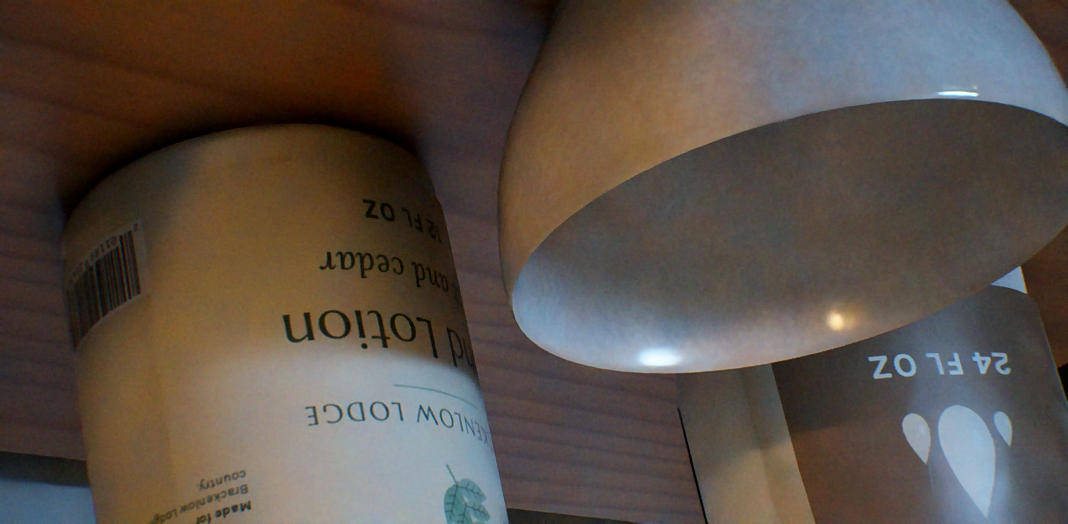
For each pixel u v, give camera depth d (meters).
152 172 0.444
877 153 0.466
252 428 0.420
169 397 0.426
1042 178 0.440
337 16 0.423
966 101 0.451
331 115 0.453
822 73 0.380
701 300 0.467
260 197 0.438
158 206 0.440
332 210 0.440
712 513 0.538
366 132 0.457
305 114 0.450
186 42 0.420
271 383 0.423
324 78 0.440
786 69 0.381
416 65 0.443
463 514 0.427
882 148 0.466
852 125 0.467
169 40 0.418
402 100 0.453
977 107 0.450
